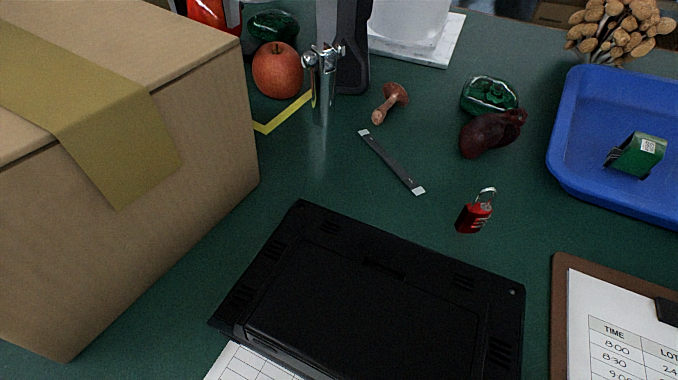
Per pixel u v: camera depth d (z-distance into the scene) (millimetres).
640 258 291
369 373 183
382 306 208
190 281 259
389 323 201
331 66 346
